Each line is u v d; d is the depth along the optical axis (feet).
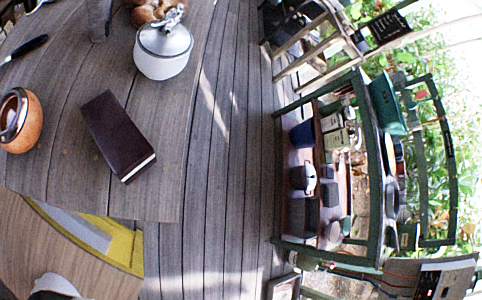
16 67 0.336
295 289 4.054
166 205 0.783
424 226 1.884
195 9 1.111
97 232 1.805
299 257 3.816
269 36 5.037
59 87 0.555
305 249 3.125
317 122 3.577
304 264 3.614
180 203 3.237
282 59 5.991
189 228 3.215
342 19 3.201
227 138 4.082
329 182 3.410
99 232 1.855
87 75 0.655
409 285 1.696
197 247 3.200
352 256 2.253
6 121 0.240
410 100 2.524
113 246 2.035
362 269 3.054
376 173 2.238
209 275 3.162
